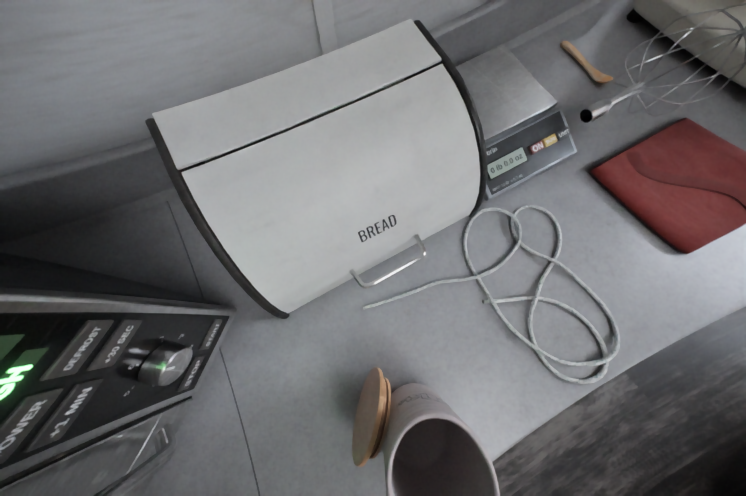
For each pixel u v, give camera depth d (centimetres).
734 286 45.8
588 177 52.0
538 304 44.2
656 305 44.6
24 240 46.1
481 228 48.4
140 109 38.7
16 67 31.8
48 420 22.2
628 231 48.5
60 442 23.6
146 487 35.3
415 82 35.8
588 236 48.1
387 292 44.5
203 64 37.4
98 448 27.0
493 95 50.4
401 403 32.6
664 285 45.6
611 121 56.0
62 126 37.1
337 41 43.4
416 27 38.4
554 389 40.4
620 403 121.3
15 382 19.6
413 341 42.1
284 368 40.7
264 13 36.0
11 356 19.0
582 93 58.4
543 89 50.8
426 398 31.7
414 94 35.4
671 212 48.3
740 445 119.1
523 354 41.8
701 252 47.4
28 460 22.3
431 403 30.1
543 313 43.8
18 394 20.0
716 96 57.4
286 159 32.1
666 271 46.3
